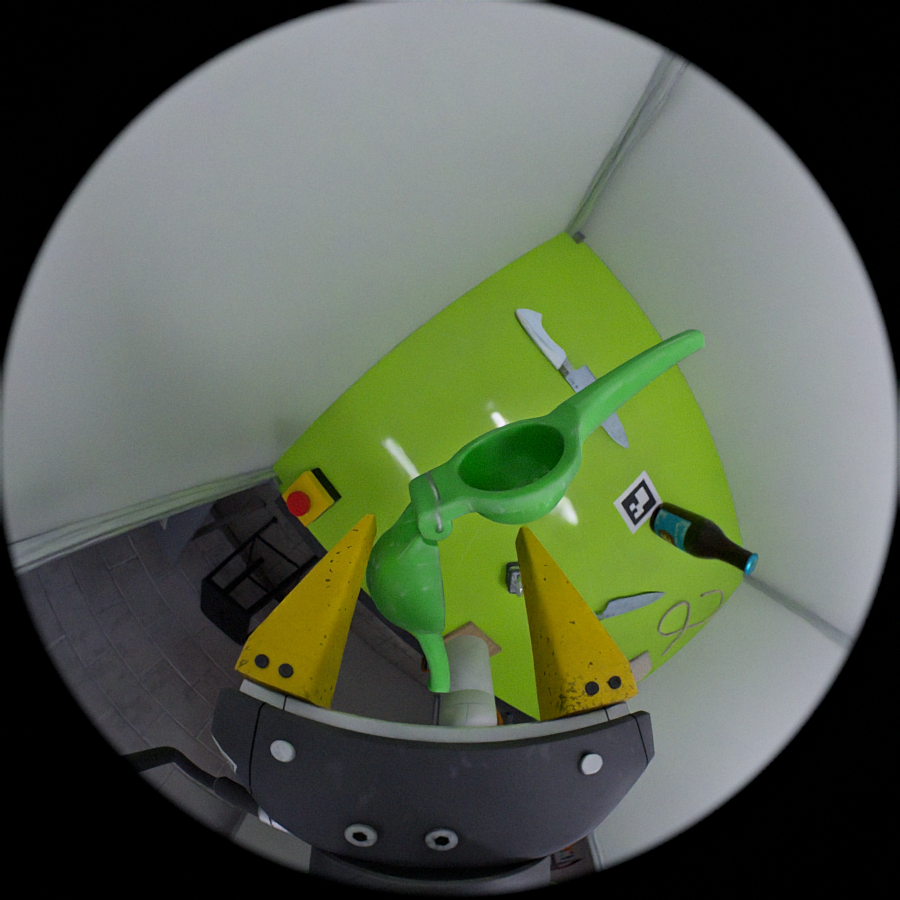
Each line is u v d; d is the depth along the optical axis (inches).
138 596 22.61
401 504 18.47
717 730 6.56
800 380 6.32
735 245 6.15
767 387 9.27
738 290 7.87
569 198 11.59
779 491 10.88
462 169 6.19
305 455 18.41
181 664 21.84
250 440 12.69
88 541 3.60
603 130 5.59
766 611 12.30
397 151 4.36
